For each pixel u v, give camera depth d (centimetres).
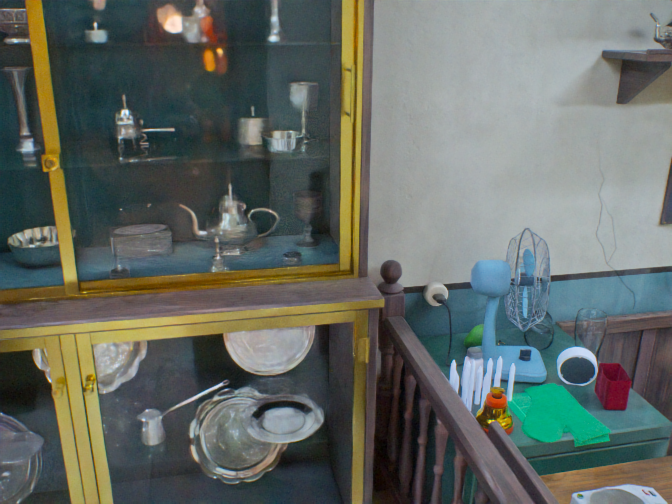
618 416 160.9
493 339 178.4
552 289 206.8
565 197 196.7
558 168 192.9
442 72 175.8
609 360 219.9
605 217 202.1
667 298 217.9
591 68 184.5
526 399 167.5
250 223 162.9
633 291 213.9
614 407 162.8
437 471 156.1
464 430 135.5
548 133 188.4
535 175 192.1
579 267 206.2
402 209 186.8
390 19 168.3
